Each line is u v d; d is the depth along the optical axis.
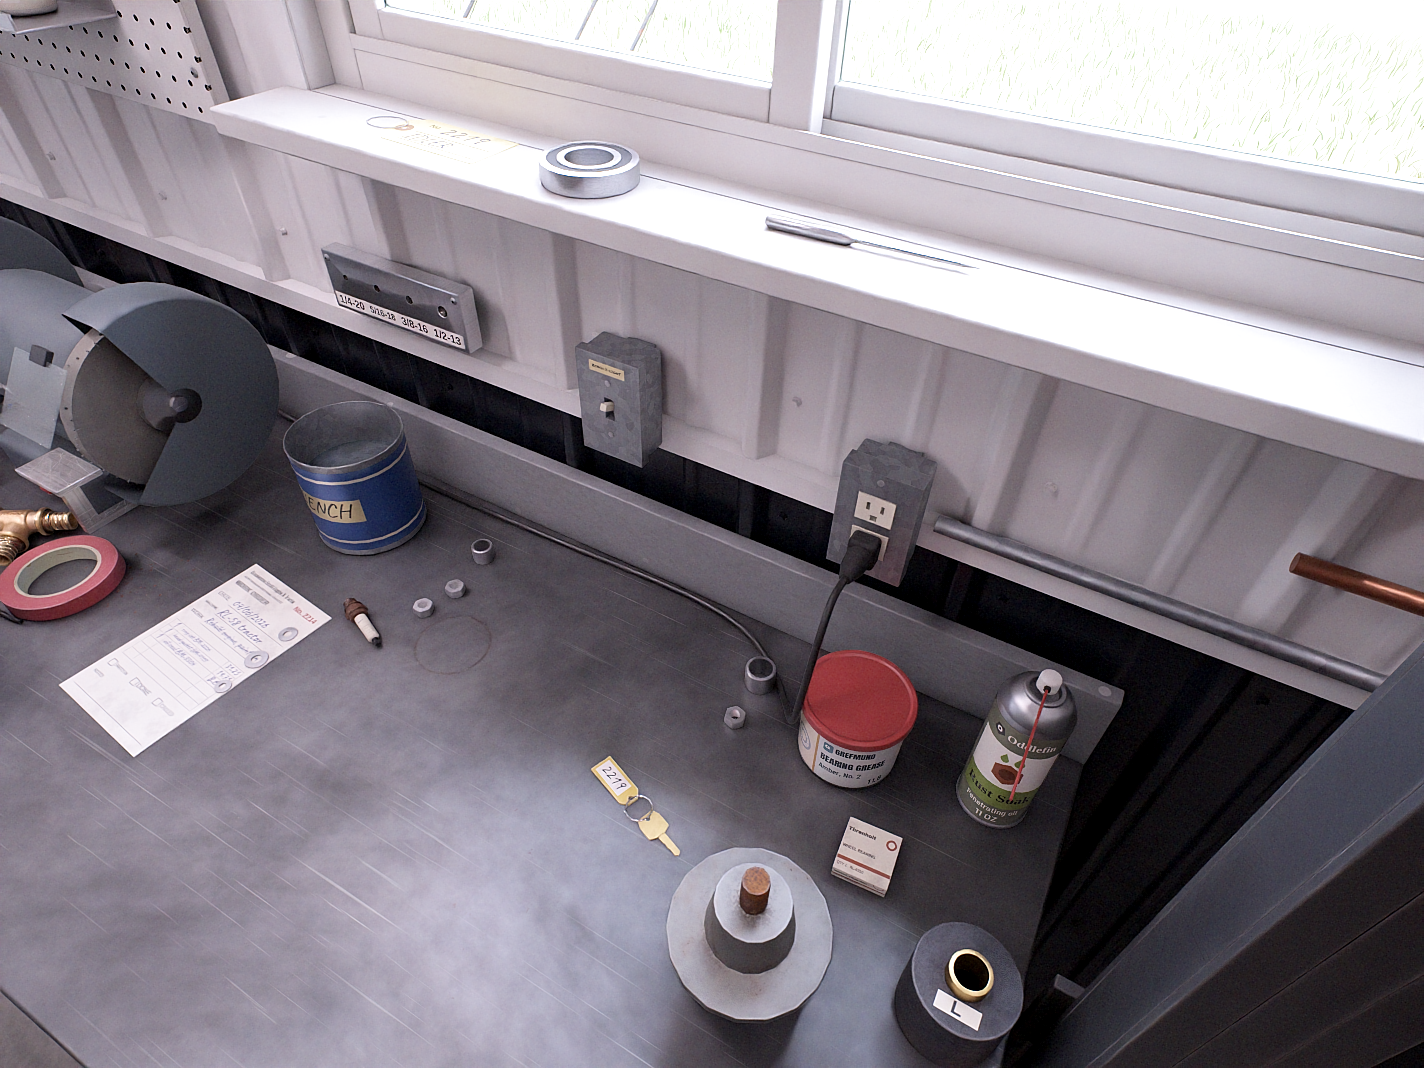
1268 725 0.727
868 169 0.621
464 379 1.002
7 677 0.851
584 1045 0.626
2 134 1.190
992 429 0.683
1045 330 0.518
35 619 0.903
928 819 0.767
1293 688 0.693
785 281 0.575
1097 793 0.885
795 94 0.620
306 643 0.893
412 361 1.000
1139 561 0.693
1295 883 0.349
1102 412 0.632
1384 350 0.511
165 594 0.938
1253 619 0.658
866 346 0.699
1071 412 0.645
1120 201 0.552
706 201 0.650
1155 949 0.484
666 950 0.677
